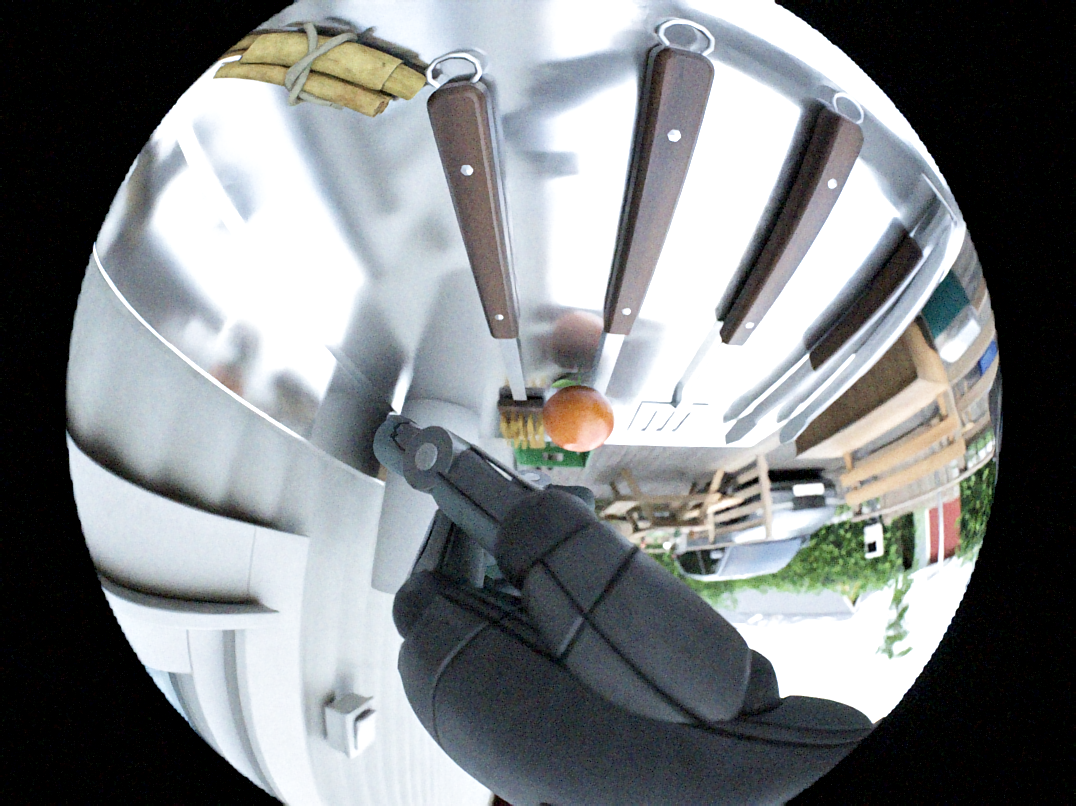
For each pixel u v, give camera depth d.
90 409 0.074
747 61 0.074
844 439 1.586
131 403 0.123
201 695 0.110
